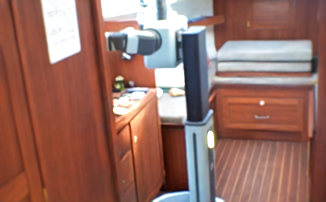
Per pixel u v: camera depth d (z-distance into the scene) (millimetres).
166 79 3694
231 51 3947
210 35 4736
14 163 1330
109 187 1976
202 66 2238
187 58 2182
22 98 1347
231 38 4733
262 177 3428
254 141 4072
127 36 2062
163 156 3261
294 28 4512
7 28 1271
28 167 1385
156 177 3098
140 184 2803
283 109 3899
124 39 2054
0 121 1264
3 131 1278
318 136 1677
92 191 1820
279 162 3642
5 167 1290
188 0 4396
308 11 4420
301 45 3918
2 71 1266
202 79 2247
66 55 1594
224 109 4056
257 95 3940
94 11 1781
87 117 1762
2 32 1250
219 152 3907
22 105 1348
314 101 3394
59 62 1553
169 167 3276
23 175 1363
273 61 3878
